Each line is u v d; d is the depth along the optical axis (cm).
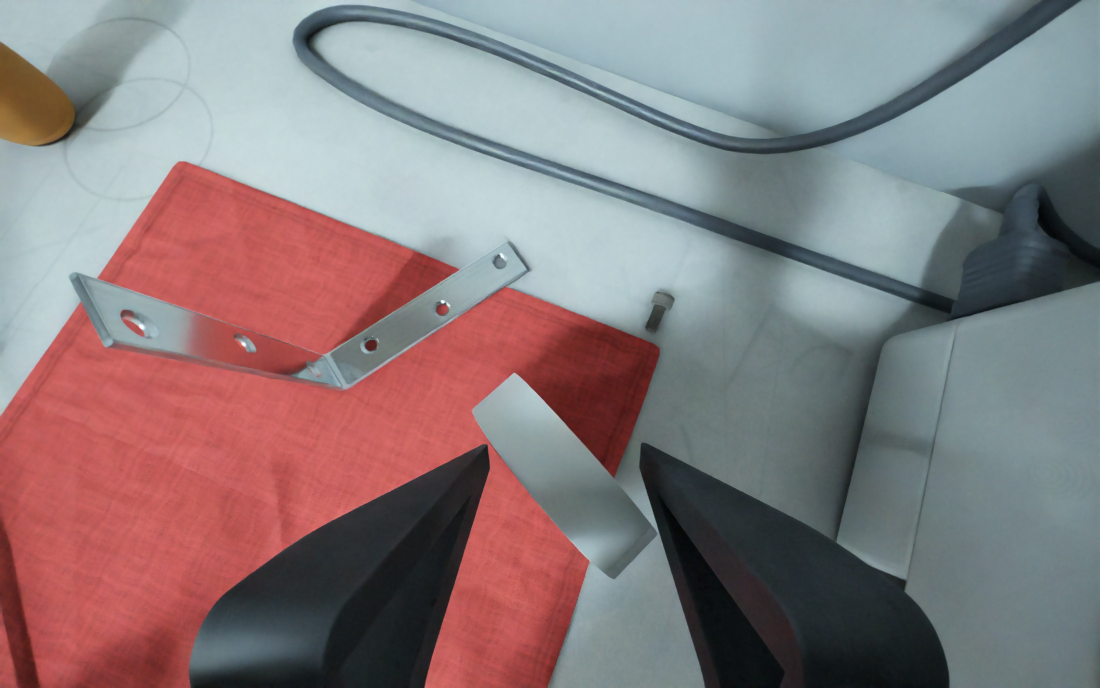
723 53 21.6
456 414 17.9
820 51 19.8
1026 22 12.1
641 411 18.3
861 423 18.6
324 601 6.0
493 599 16.4
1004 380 12.9
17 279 18.4
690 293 19.6
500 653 16.0
